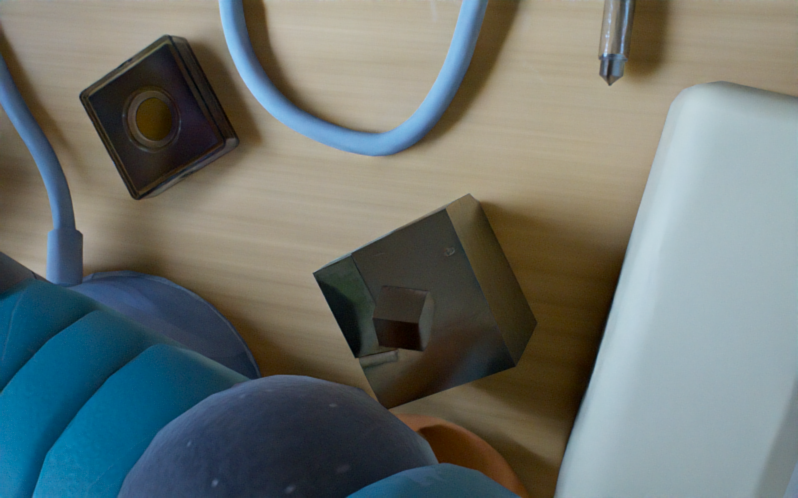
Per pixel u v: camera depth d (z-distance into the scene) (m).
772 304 0.160
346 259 0.209
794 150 0.154
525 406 0.249
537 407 0.248
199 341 0.249
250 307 0.268
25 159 0.282
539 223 0.238
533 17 0.228
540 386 0.246
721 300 0.162
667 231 0.164
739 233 0.159
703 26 0.217
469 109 0.237
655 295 0.166
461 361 0.205
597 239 0.234
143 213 0.273
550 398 0.246
